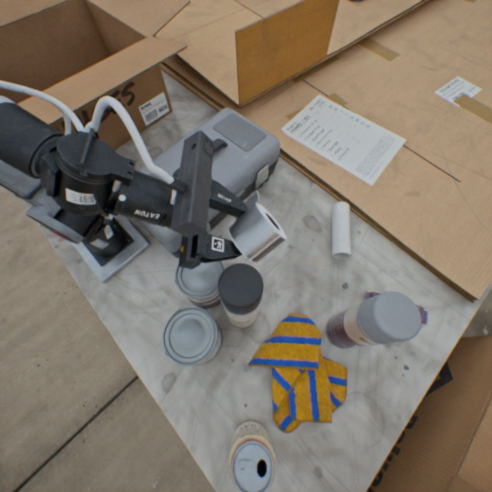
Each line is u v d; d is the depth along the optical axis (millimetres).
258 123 712
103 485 1070
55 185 254
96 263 545
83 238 455
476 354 534
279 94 771
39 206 394
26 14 624
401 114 735
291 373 449
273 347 464
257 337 495
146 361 476
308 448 420
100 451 1117
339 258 563
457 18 959
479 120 724
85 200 268
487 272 524
